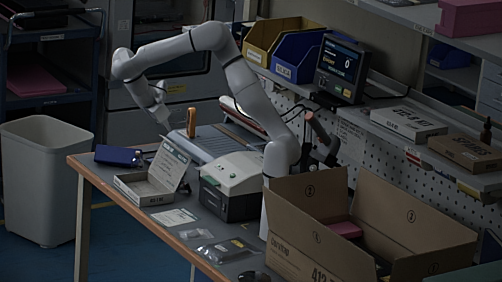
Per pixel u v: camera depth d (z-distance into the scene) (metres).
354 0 3.775
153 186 4.336
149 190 4.300
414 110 3.826
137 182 4.357
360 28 4.323
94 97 6.203
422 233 3.701
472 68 8.210
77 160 4.510
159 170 4.321
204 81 6.555
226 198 4.079
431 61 8.187
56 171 5.614
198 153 4.556
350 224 3.947
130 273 5.599
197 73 6.511
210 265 3.808
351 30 4.365
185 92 6.511
